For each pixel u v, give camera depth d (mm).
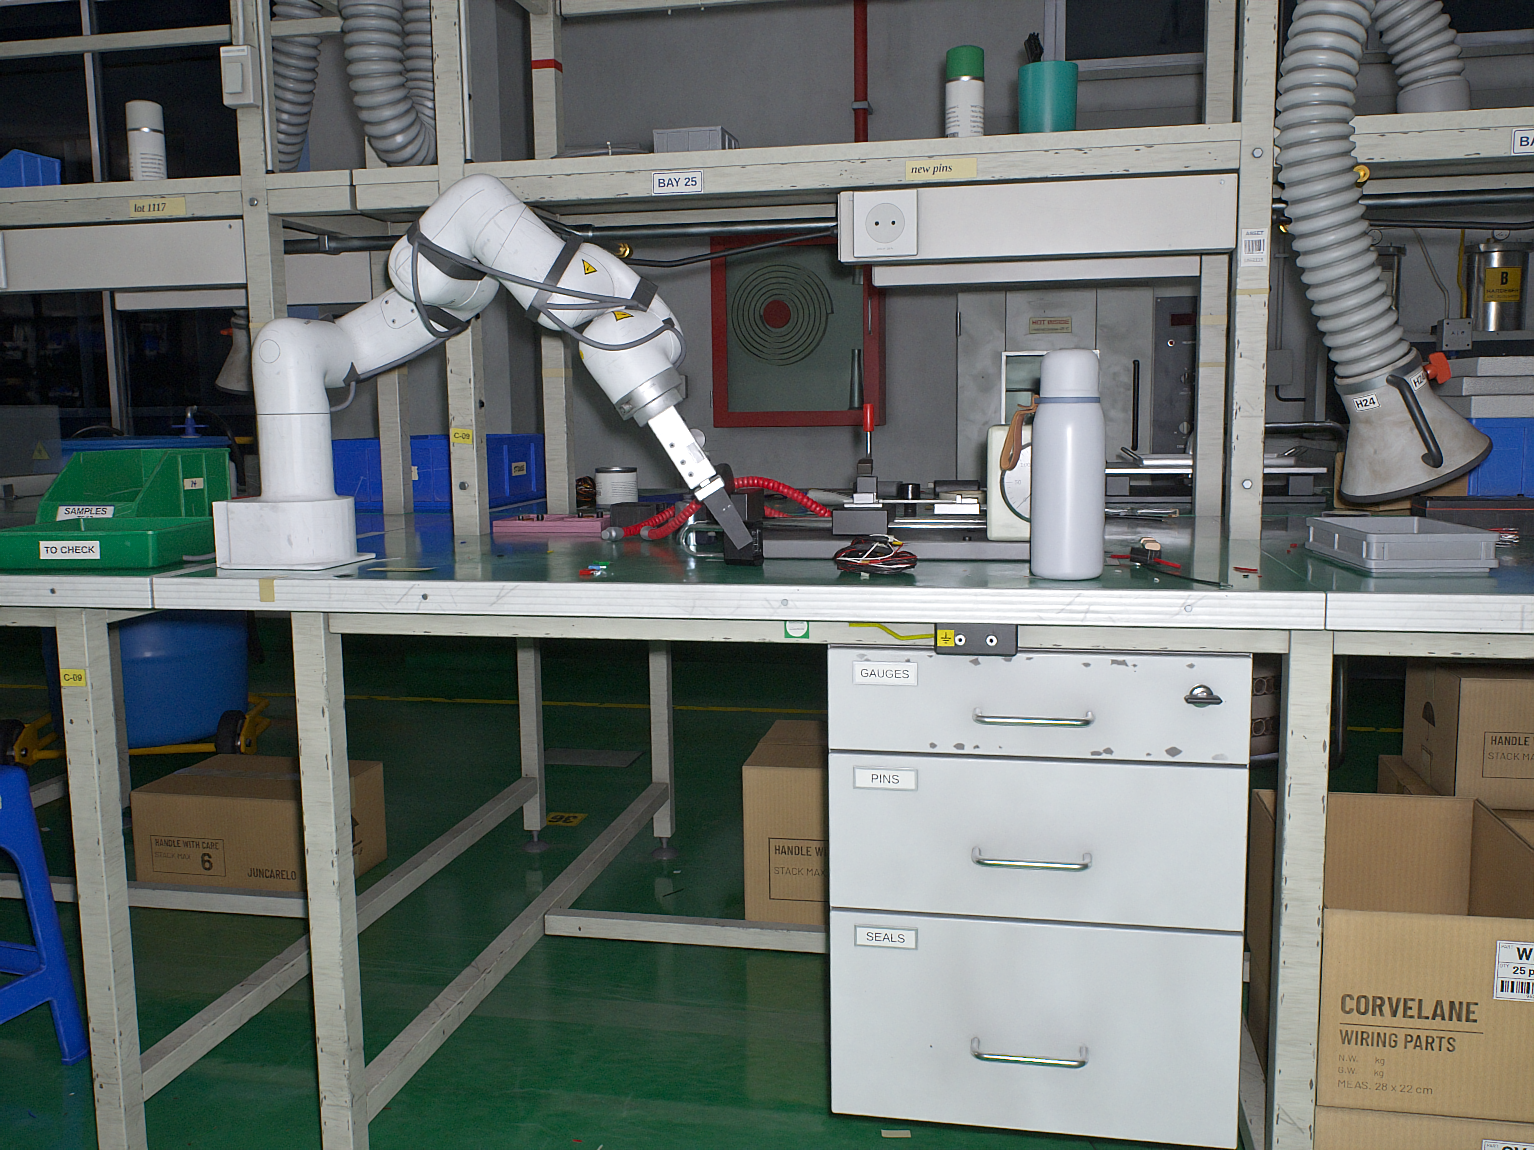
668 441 1390
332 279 2270
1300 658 1269
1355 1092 1391
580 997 2218
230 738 3502
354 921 1543
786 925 2083
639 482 5087
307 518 1501
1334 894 1791
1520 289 4225
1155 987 1338
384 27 1901
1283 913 1302
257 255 1892
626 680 4790
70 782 1558
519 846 2989
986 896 1361
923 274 2075
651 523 1816
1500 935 1344
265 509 1495
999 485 1471
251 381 2643
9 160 2043
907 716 1353
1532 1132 1364
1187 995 1333
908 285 2088
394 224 2238
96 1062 1601
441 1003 1822
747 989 2240
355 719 4243
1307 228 1499
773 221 1938
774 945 2069
